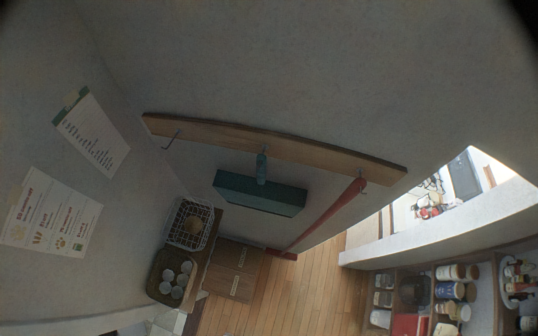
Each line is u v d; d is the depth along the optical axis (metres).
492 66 0.103
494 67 0.102
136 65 0.268
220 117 0.357
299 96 0.270
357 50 0.178
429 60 0.147
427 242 0.669
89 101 0.262
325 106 0.271
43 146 0.195
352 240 1.544
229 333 1.331
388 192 0.422
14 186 0.153
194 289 0.623
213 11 0.175
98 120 0.298
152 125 0.402
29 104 0.152
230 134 0.371
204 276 1.377
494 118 0.149
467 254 0.619
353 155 0.329
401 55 0.160
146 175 0.512
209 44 0.220
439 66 0.146
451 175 0.976
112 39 0.217
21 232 0.169
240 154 0.459
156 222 0.615
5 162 0.135
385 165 0.321
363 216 0.586
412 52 0.150
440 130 0.220
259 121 0.343
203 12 0.178
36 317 0.177
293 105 0.289
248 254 1.328
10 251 0.147
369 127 0.277
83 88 0.239
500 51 0.084
